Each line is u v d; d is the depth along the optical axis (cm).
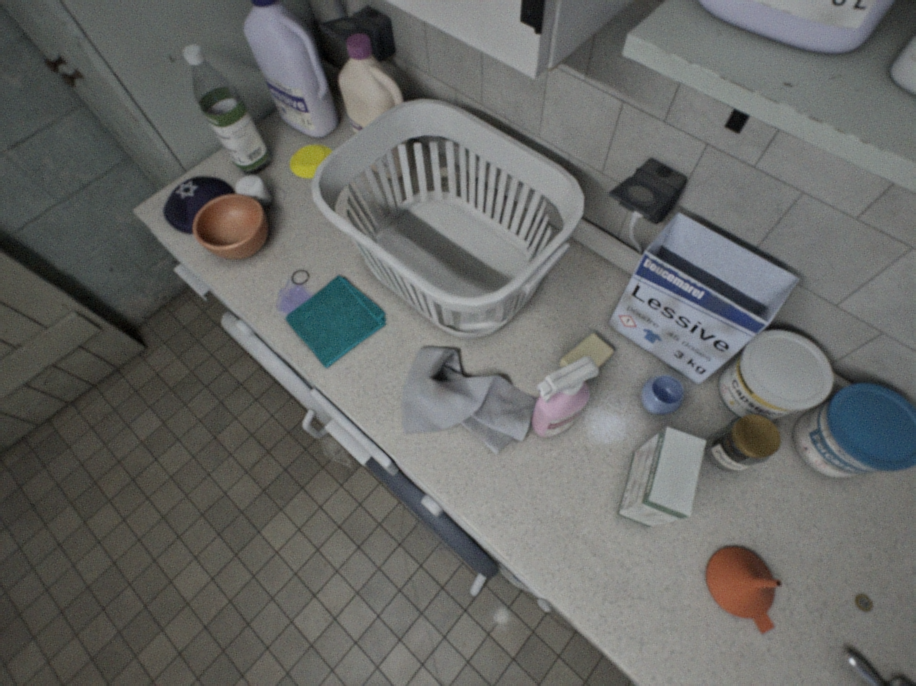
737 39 45.3
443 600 154.7
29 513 171.5
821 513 77.7
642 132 77.7
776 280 71.9
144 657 151.2
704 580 74.2
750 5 43.8
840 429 71.8
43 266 160.1
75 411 187.4
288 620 154.0
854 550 75.2
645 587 74.1
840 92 41.8
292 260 103.1
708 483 80.3
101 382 192.3
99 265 174.0
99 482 175.2
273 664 149.0
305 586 158.0
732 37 45.5
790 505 78.4
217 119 99.3
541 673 145.3
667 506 62.9
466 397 84.3
